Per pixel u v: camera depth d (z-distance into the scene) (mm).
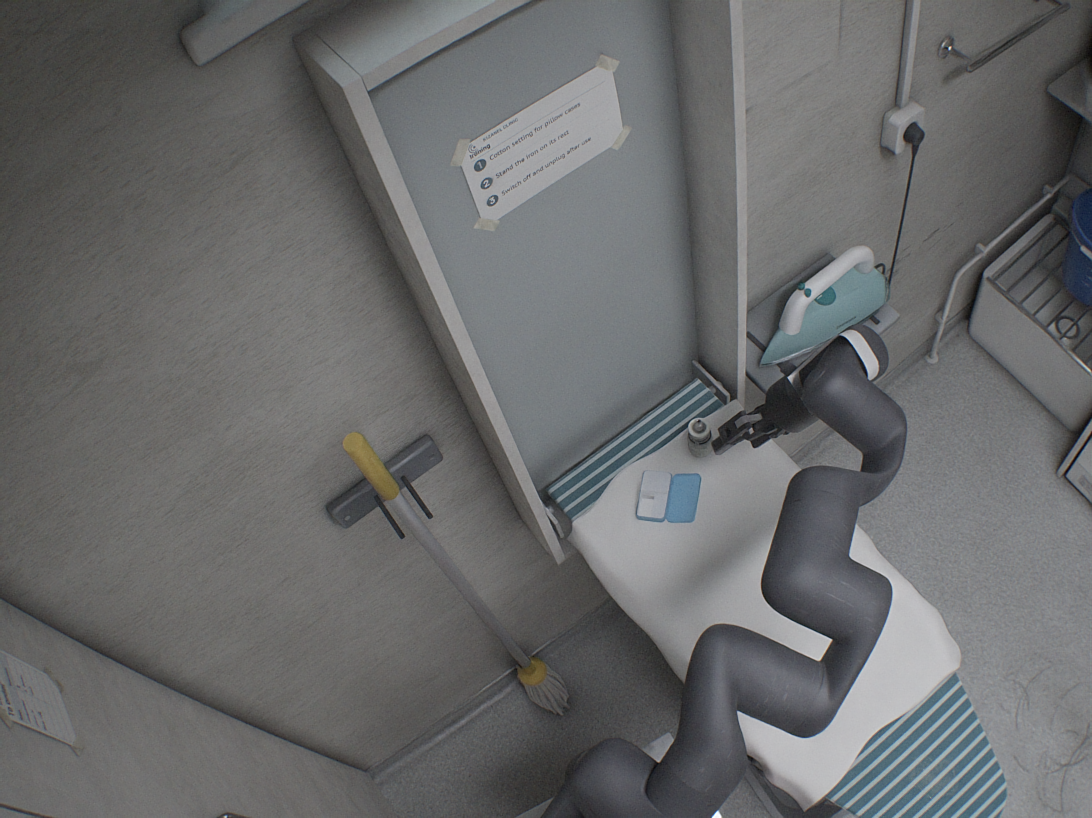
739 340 1411
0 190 634
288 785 1482
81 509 946
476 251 1068
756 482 1453
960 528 2231
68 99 624
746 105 1194
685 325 1499
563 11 880
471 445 1373
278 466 1127
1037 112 1860
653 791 883
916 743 1199
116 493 968
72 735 878
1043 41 1626
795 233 1531
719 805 870
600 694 2187
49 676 918
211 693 1403
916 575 2193
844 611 857
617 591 1418
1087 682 1950
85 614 1068
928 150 1632
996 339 2390
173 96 692
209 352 925
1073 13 1627
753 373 1554
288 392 1047
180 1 631
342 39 707
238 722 1476
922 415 2411
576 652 2252
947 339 2514
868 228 1700
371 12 721
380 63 678
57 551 961
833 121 1354
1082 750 1866
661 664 2200
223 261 855
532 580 1867
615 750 928
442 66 843
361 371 1104
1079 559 2116
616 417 1574
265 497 1152
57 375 805
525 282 1166
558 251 1163
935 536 2234
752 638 894
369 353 1091
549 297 1220
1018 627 2067
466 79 873
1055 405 2298
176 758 1121
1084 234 1995
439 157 928
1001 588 2128
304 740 1756
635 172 1142
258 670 1446
